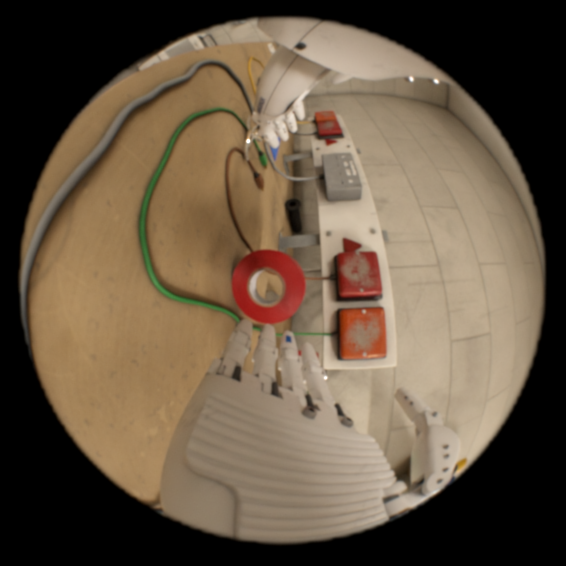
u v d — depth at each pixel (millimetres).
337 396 452
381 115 813
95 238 67
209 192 175
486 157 532
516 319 313
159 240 116
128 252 90
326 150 498
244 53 209
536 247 283
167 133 107
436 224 529
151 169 100
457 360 380
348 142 492
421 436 54
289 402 70
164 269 121
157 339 109
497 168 487
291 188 670
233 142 220
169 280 125
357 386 448
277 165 469
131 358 86
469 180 534
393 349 292
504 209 434
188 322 143
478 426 246
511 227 403
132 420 72
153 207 108
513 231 394
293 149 813
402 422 372
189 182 144
